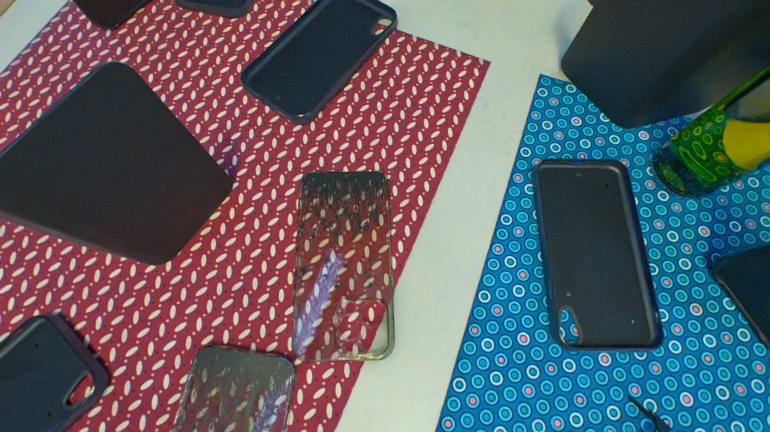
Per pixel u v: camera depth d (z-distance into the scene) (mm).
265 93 343
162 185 245
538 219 307
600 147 335
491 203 318
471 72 359
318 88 346
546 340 282
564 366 276
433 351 280
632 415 266
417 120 342
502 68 362
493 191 321
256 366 264
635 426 264
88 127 182
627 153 333
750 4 220
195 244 303
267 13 380
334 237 295
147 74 355
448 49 368
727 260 279
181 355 276
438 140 335
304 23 372
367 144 333
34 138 164
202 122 339
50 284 292
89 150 189
